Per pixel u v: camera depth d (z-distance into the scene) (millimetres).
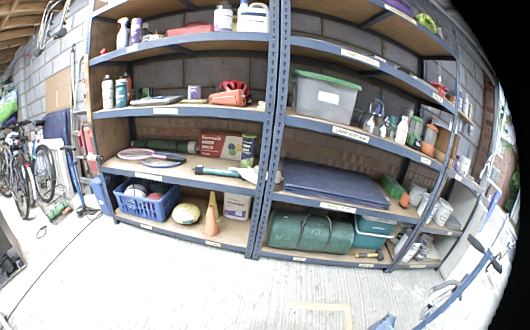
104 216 1517
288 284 1046
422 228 749
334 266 1134
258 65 1018
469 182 446
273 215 1161
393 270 1002
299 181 963
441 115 655
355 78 864
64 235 1252
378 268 1053
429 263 846
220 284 1057
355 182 991
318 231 1043
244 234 1288
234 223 1382
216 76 1121
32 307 638
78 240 1235
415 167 964
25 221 1294
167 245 1303
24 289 715
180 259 1206
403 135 620
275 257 1166
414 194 923
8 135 1264
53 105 1511
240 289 1029
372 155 1074
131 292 951
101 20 716
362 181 1015
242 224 1374
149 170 1114
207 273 1123
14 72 1294
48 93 1455
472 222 488
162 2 717
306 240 1063
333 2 500
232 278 1096
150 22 964
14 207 1451
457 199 730
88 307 798
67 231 1297
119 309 840
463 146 616
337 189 910
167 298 951
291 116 740
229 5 812
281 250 1163
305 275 1095
